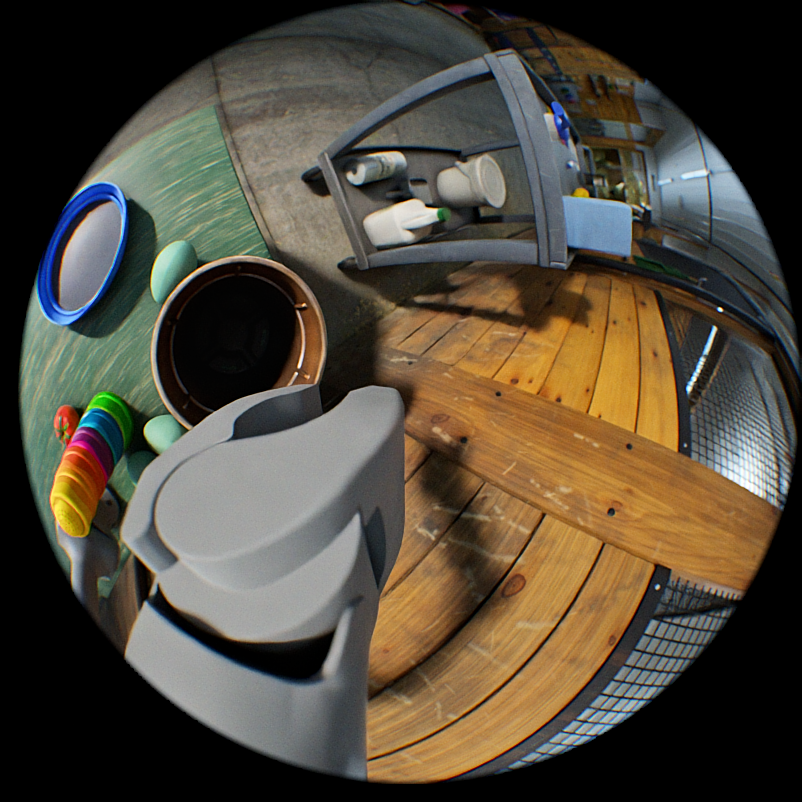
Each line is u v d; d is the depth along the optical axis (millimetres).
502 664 163
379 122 296
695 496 178
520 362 623
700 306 486
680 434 283
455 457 454
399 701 136
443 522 382
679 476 226
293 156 504
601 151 5196
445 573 312
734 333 313
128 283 117
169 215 124
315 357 221
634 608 133
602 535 248
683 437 275
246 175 435
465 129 932
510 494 384
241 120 269
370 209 661
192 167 108
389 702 135
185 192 124
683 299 566
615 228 246
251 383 259
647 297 673
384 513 73
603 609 166
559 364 570
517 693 109
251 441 58
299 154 514
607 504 278
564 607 202
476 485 417
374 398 99
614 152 4928
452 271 1352
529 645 175
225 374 264
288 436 62
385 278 1034
